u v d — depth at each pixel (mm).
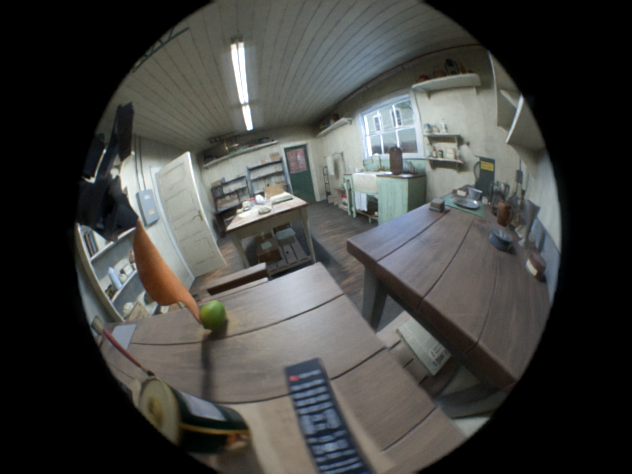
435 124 1066
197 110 1065
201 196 2941
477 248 211
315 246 2208
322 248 2118
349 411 79
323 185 4798
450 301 149
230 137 2676
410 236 352
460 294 148
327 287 289
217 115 1540
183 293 153
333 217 3198
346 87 1721
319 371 122
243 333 206
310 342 185
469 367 77
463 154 892
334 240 2263
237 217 1559
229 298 291
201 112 1178
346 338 181
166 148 1256
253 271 385
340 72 1241
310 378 115
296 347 179
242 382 118
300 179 4576
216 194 3351
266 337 197
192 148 2184
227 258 2374
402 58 646
